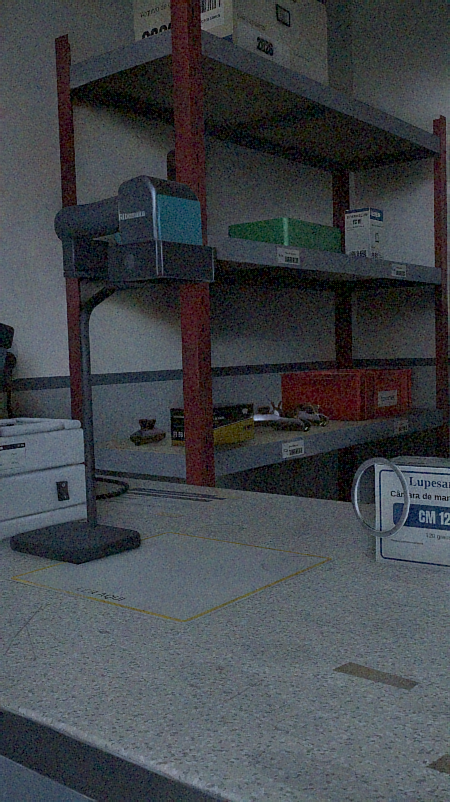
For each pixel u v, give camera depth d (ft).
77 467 3.342
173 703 1.639
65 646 1.977
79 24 5.429
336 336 8.106
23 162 5.093
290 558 2.732
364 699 1.632
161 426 6.148
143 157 5.934
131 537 2.893
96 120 5.566
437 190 7.440
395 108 8.034
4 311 5.005
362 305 8.429
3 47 4.958
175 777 1.373
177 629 2.074
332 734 1.489
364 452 8.545
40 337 5.228
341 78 8.127
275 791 1.303
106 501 3.880
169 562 2.727
